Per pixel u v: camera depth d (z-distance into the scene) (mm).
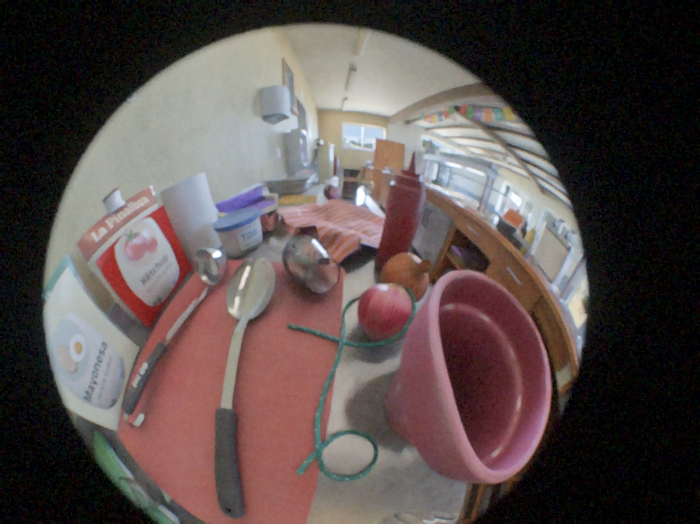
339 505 64
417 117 1996
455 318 106
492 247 588
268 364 158
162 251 206
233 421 102
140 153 109
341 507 62
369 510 54
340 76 923
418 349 62
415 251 1915
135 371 125
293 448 101
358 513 53
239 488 61
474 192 3682
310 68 698
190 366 149
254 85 320
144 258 167
